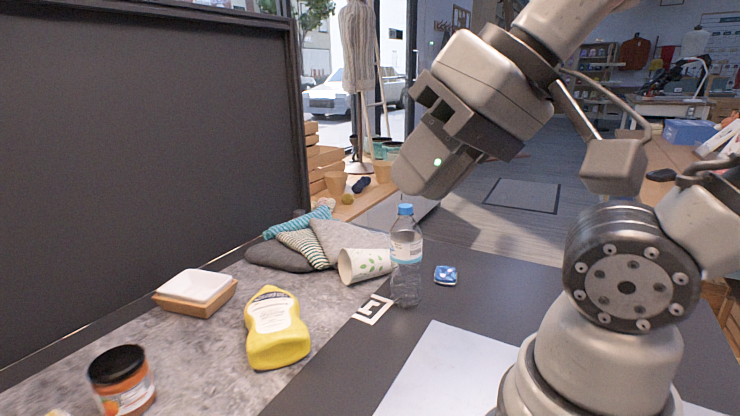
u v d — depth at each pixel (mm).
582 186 3722
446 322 658
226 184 894
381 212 2205
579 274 249
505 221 2921
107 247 681
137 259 733
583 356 259
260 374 553
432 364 540
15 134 544
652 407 257
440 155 260
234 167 907
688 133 1786
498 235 2681
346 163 2985
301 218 926
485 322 656
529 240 2593
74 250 635
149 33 685
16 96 539
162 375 555
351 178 2567
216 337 632
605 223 252
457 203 3334
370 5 2974
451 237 2666
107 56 632
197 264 858
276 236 898
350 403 502
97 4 582
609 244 234
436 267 808
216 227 889
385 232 1028
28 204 571
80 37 594
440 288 760
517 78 215
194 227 836
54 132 585
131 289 732
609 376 252
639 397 252
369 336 628
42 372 566
